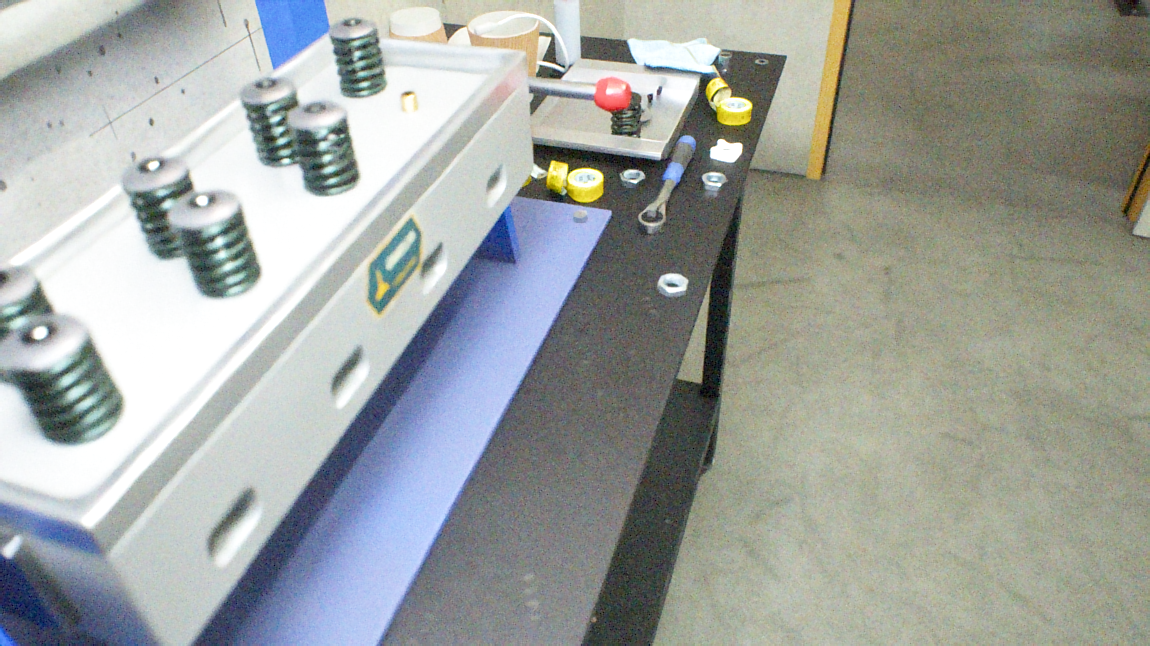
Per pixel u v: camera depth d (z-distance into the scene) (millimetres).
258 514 480
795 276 2428
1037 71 3407
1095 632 1564
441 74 759
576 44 1335
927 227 2592
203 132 646
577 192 1031
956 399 2032
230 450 444
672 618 1618
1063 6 3930
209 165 646
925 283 2380
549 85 816
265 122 613
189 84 989
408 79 754
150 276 537
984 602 1619
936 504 1798
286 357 477
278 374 473
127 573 388
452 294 890
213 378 428
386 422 751
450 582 635
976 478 1847
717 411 1769
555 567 641
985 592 1635
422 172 593
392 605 610
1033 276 2386
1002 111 3155
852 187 2785
